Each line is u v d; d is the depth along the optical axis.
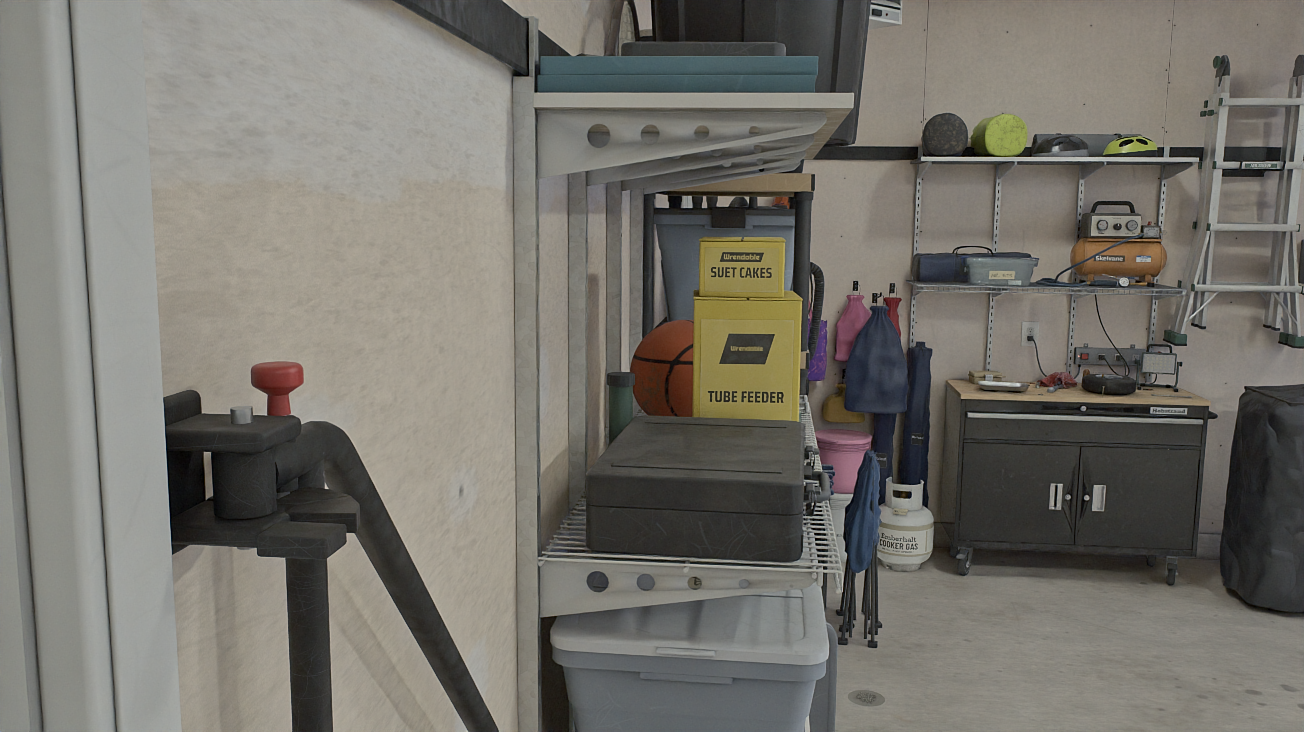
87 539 0.493
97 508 0.499
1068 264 5.655
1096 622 4.851
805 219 2.717
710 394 1.907
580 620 1.548
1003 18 5.522
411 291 1.021
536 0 1.523
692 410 2.081
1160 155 5.508
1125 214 5.343
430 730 1.115
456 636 1.202
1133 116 5.515
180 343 0.621
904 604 5.053
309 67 0.784
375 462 0.938
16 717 0.499
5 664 0.496
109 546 0.504
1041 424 5.271
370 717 0.941
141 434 0.526
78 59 0.472
